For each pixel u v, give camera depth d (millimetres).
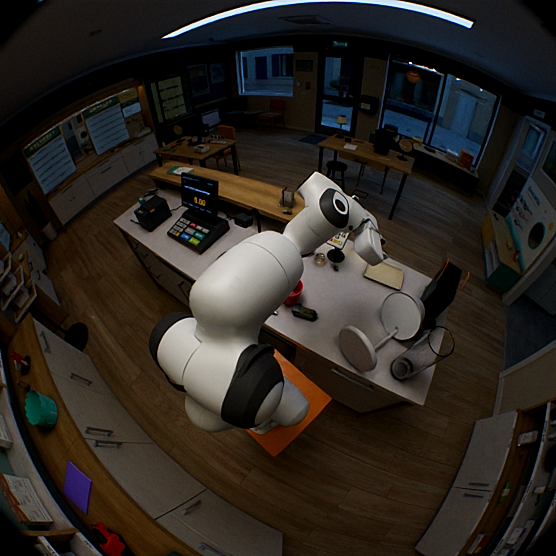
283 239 327
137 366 1642
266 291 275
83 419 723
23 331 827
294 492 1095
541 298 1702
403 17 1073
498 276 1902
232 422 232
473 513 469
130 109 3161
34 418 483
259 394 233
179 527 472
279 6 1343
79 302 2020
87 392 1010
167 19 1148
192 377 247
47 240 2840
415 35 1614
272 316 946
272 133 4951
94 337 1773
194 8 1048
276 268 291
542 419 604
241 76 4681
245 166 3736
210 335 264
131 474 641
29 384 632
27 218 2285
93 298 2061
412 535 707
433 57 2191
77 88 1893
